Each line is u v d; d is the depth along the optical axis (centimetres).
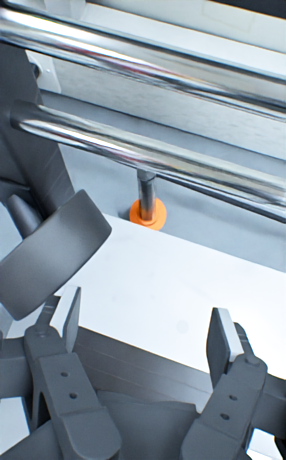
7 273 20.5
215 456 9.9
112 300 33.9
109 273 34.7
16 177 21.5
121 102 47.6
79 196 22.2
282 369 31.9
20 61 17.8
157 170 17.5
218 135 46.8
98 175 47.2
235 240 44.3
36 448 10.4
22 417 31.2
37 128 18.0
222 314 18.4
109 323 33.3
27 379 14.6
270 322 33.1
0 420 31.1
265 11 11.7
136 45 12.6
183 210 45.6
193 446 10.0
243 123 43.7
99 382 31.8
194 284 34.2
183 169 17.1
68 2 39.6
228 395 12.4
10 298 21.2
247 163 47.3
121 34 12.8
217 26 41.4
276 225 44.8
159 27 42.3
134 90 45.1
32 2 43.7
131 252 35.2
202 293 34.0
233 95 12.4
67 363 12.6
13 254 20.2
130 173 47.2
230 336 16.8
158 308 33.6
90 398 11.4
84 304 33.9
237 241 44.3
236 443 10.3
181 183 42.6
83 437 9.8
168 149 17.2
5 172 21.4
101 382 31.8
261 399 14.7
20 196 22.9
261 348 32.5
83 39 12.8
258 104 12.3
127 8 43.2
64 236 20.7
